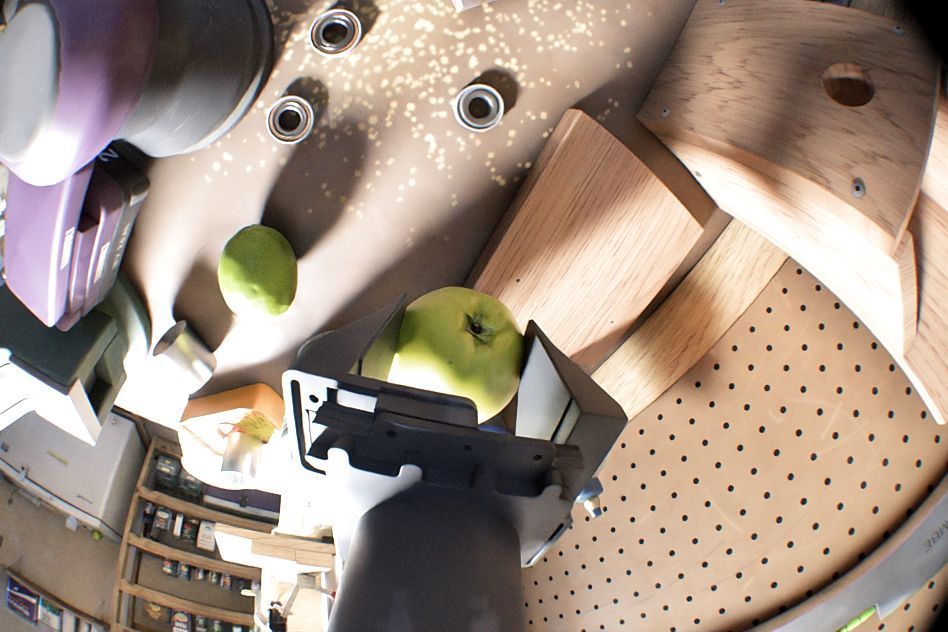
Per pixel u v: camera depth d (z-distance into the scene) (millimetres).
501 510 84
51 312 88
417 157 187
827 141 54
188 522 1607
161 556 1229
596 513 223
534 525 88
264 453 385
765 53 70
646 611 187
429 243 230
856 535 62
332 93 149
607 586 235
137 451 1553
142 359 230
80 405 130
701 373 244
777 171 88
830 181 58
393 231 219
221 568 1399
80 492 898
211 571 1368
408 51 139
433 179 198
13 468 532
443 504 82
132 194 116
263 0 95
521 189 207
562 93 166
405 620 51
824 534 89
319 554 446
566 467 83
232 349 261
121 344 195
